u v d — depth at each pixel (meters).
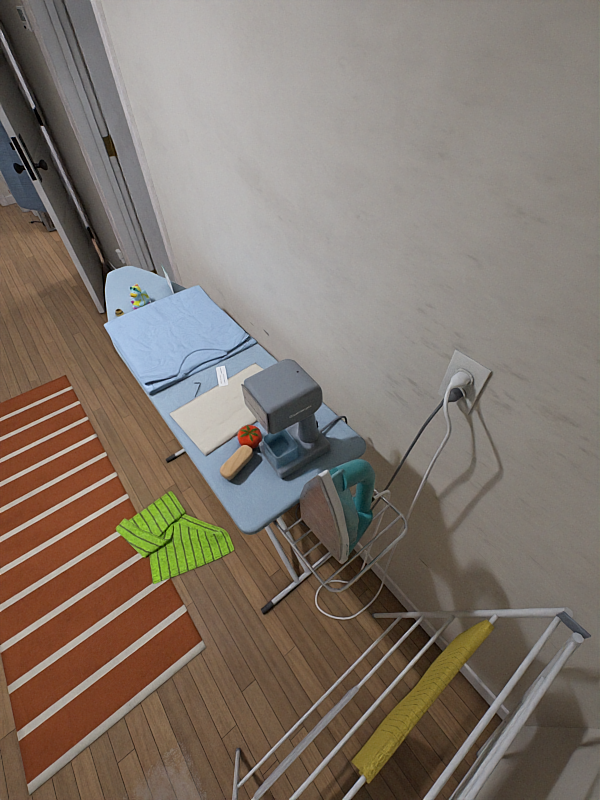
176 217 1.381
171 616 1.410
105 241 2.758
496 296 0.533
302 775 1.126
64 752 1.167
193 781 1.123
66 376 2.278
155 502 1.719
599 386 0.481
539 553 0.714
